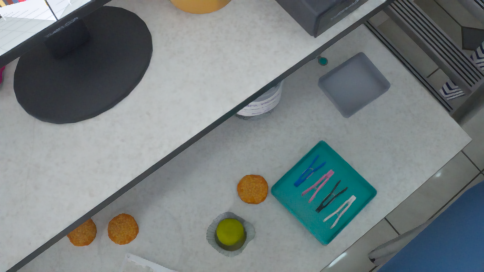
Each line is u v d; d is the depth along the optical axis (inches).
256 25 22.52
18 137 20.71
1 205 19.70
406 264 28.30
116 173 20.18
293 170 34.29
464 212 28.92
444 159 34.77
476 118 71.91
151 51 21.86
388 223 66.74
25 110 20.83
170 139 20.68
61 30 18.49
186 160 34.77
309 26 21.52
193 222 33.30
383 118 35.83
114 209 33.58
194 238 32.94
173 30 22.44
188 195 33.93
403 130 35.52
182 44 22.19
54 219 19.52
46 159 20.37
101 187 19.98
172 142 20.63
